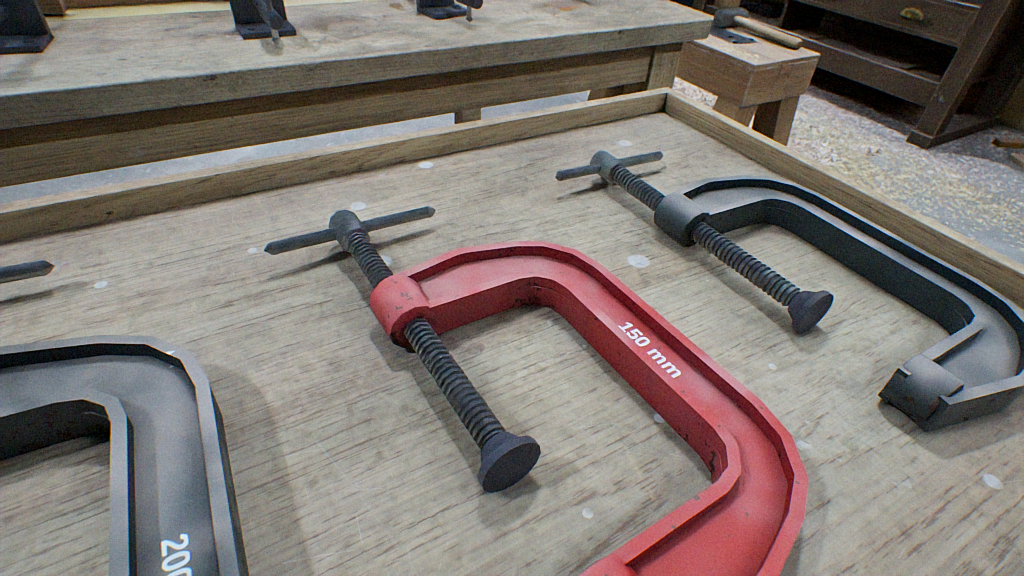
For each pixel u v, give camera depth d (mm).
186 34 750
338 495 234
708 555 208
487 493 240
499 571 215
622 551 199
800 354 319
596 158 451
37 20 679
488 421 242
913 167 2408
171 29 762
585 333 314
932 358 288
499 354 304
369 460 248
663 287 359
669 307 344
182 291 326
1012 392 280
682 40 1009
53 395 233
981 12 2263
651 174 480
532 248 348
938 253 404
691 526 217
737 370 306
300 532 221
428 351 274
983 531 241
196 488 216
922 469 264
